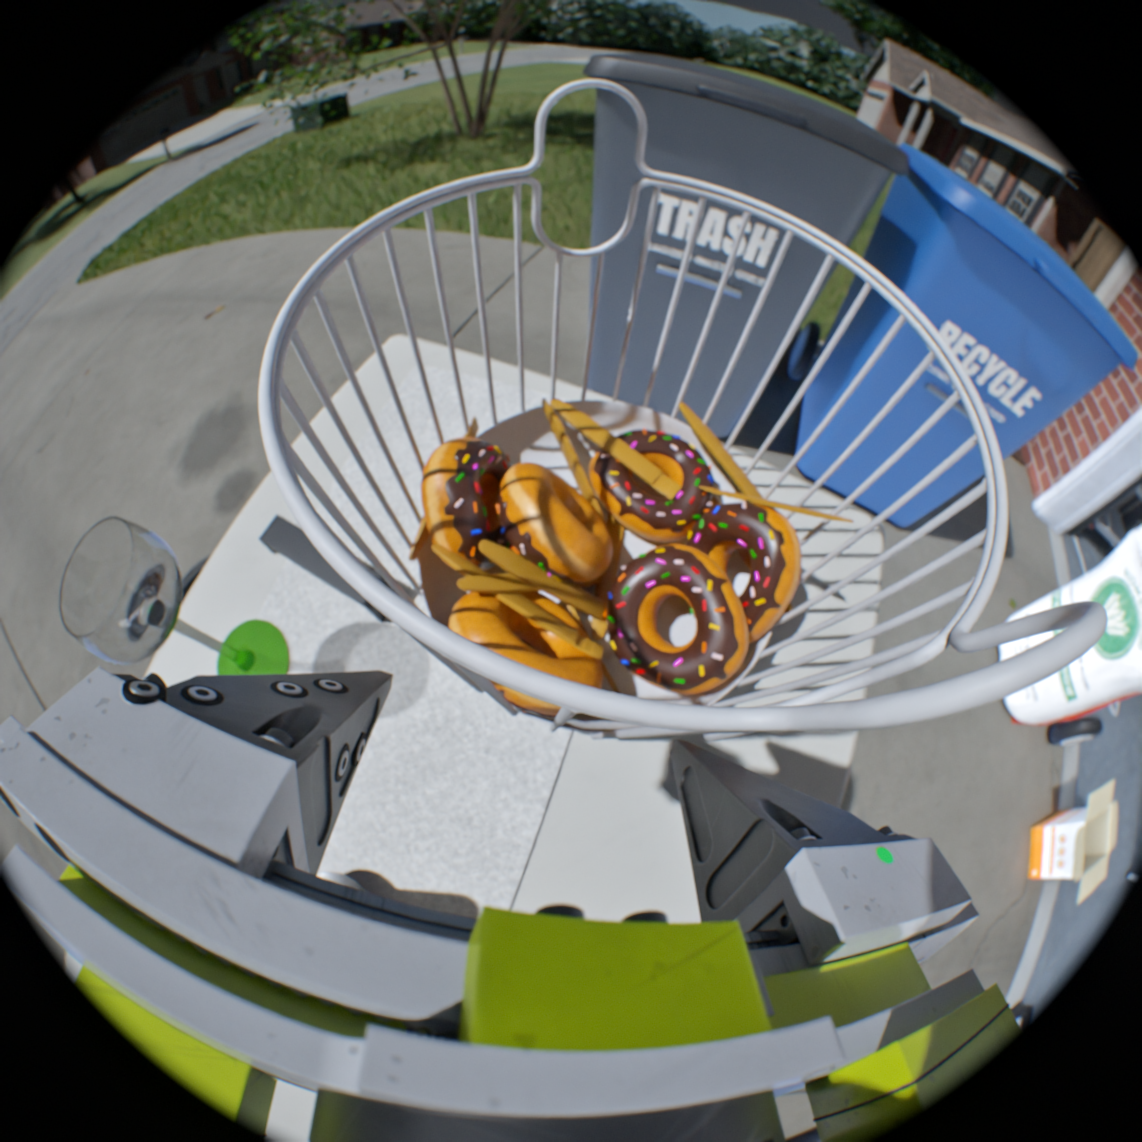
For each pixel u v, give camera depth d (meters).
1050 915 0.737
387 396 0.438
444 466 0.277
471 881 0.269
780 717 0.082
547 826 0.293
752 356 1.047
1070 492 1.273
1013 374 0.671
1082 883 0.581
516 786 0.300
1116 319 0.840
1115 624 0.667
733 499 0.384
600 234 0.877
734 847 0.085
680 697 0.321
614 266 0.943
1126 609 0.634
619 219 0.821
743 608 0.296
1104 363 0.463
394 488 0.390
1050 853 0.771
